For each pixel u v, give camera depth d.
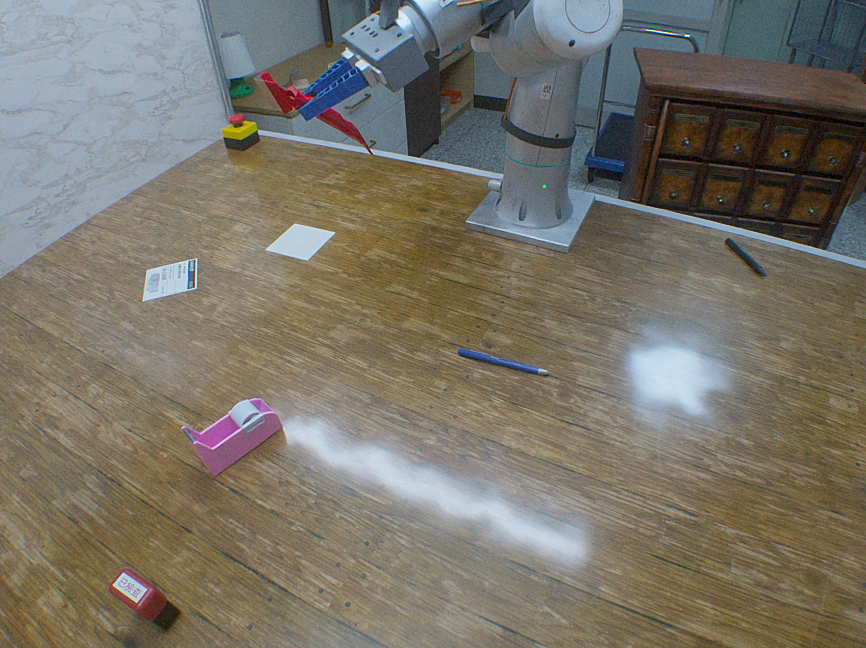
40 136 0.991
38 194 1.026
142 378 0.783
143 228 1.106
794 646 0.477
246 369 0.792
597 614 0.521
